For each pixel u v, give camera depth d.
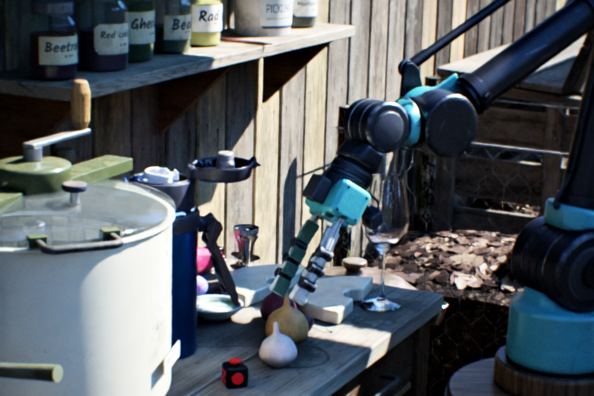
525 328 2.192
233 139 3.059
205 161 2.181
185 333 2.150
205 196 2.978
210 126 2.958
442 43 2.093
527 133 3.939
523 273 2.221
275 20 2.815
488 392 2.219
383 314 2.404
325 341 2.260
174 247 2.104
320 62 3.414
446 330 3.365
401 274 3.451
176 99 2.716
